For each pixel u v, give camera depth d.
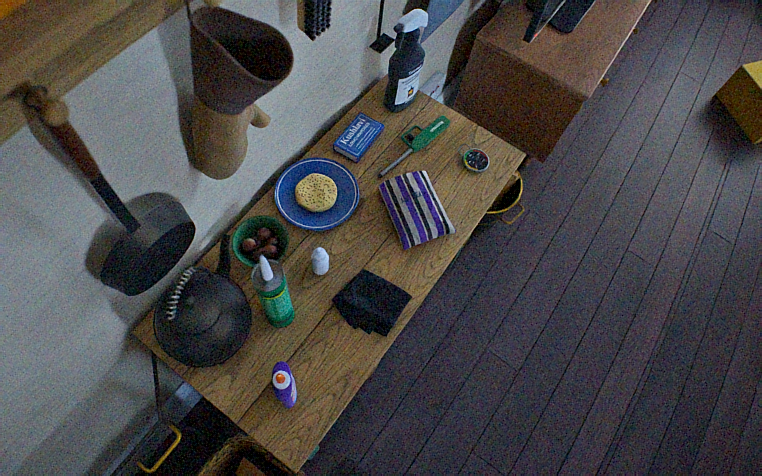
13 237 0.555
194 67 0.592
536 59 1.502
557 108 1.553
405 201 1.027
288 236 0.958
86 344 0.813
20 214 0.546
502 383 1.535
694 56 2.337
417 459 1.414
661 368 1.594
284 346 0.906
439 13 1.146
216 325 0.789
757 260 1.821
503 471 1.415
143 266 0.709
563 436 1.473
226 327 0.797
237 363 0.884
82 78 0.496
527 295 1.679
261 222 0.979
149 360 1.058
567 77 1.478
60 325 0.724
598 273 1.739
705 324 1.680
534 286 1.696
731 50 2.396
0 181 0.498
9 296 0.599
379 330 0.929
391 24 1.121
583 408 1.517
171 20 0.579
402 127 1.158
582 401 1.527
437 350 1.568
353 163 1.101
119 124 0.605
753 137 2.092
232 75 0.559
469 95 1.752
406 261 1.004
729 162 2.038
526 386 1.536
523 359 1.576
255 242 0.964
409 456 1.416
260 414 0.847
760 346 1.656
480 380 1.535
